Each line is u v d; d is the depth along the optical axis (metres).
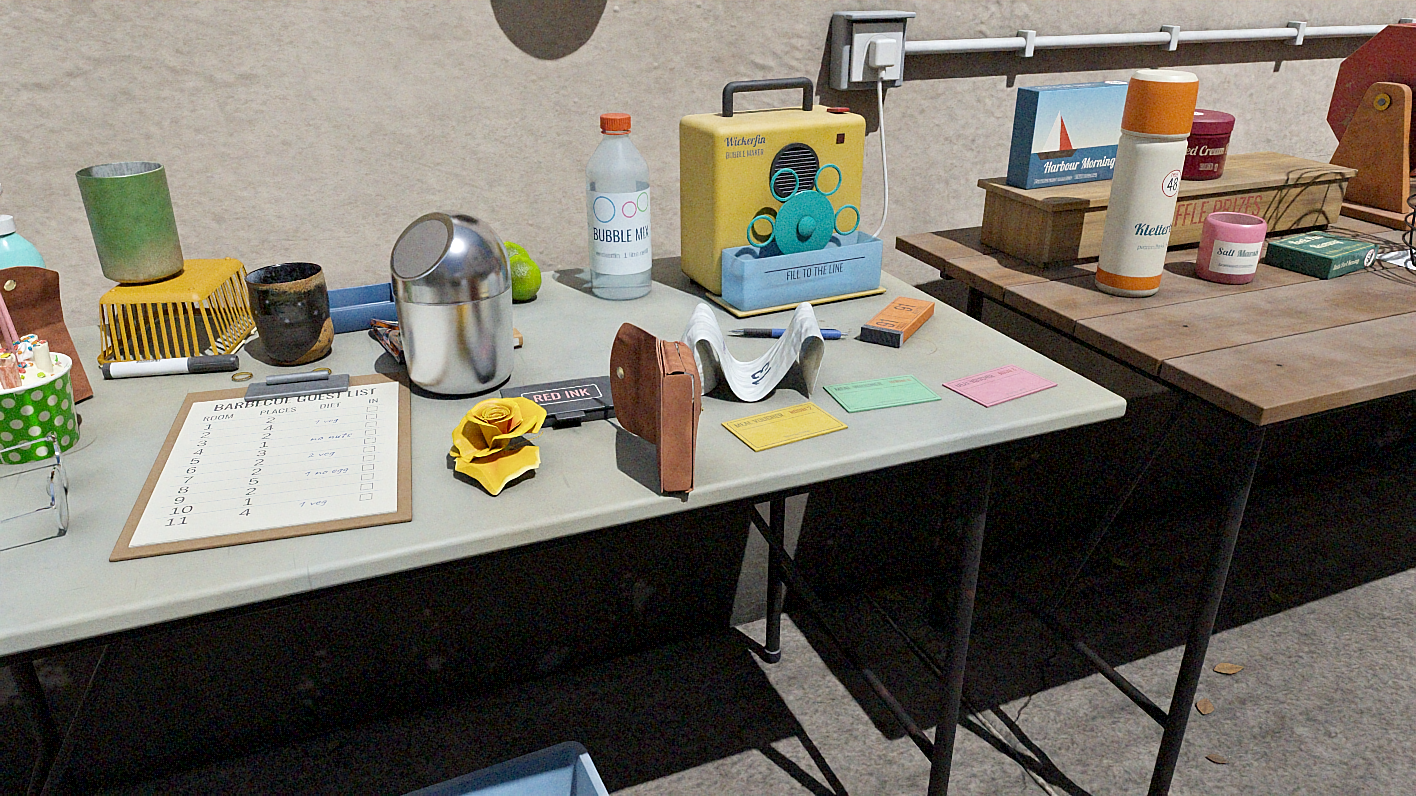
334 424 0.956
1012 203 1.468
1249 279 1.368
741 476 0.876
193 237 1.261
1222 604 1.925
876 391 1.036
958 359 1.121
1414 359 1.125
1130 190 1.265
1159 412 2.117
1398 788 1.503
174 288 1.087
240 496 0.832
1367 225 1.659
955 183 1.682
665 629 1.820
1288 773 1.532
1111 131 1.476
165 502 0.822
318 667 1.572
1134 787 1.509
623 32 1.370
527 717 1.642
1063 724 1.633
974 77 1.615
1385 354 1.138
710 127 1.216
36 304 0.955
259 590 0.736
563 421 0.965
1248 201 1.525
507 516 0.814
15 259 1.062
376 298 1.273
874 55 1.454
